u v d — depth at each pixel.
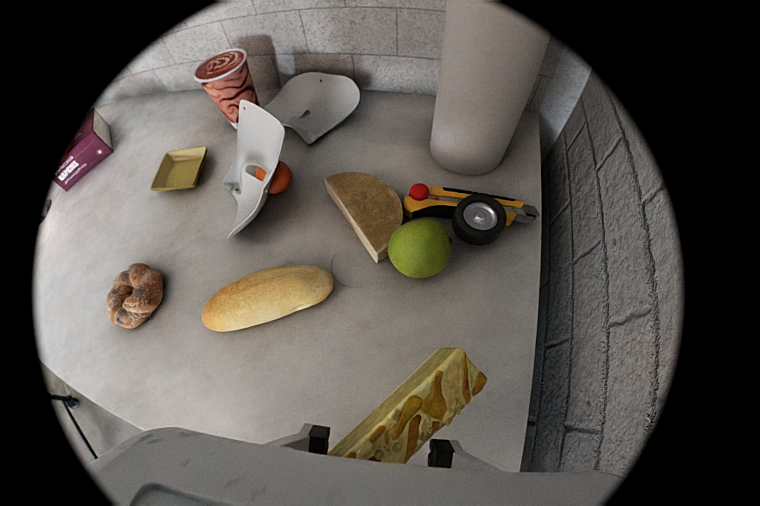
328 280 0.332
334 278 0.359
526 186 0.377
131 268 0.366
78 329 0.375
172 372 0.338
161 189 0.426
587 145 0.356
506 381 0.297
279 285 0.316
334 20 0.374
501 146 0.348
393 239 0.312
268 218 0.401
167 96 0.554
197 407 0.321
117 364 0.350
